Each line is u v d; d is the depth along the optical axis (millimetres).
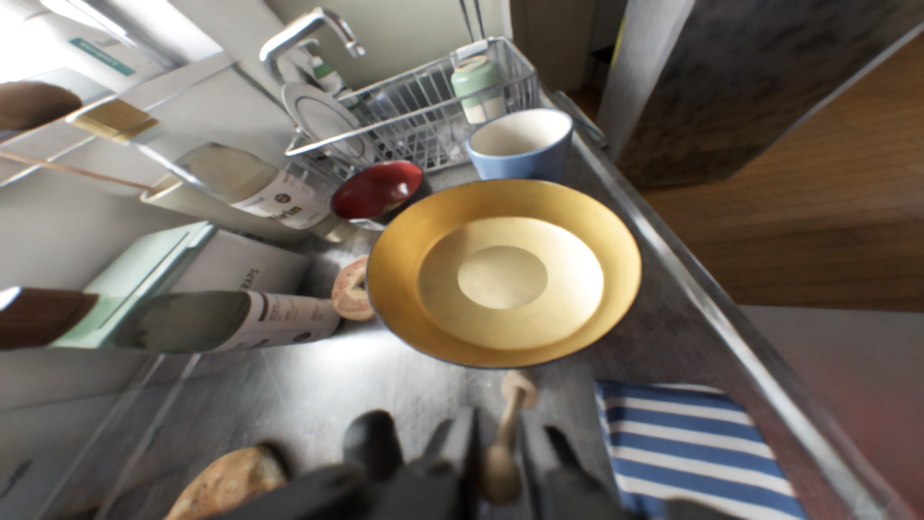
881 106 950
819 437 97
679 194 995
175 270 167
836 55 518
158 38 360
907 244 679
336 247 285
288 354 211
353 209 256
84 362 194
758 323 242
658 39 553
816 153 918
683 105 665
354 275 211
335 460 150
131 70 277
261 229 274
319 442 159
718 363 122
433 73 626
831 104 1026
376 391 168
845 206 782
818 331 225
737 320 126
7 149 187
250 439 175
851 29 474
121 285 165
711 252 825
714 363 122
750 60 543
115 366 207
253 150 383
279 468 153
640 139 798
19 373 170
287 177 208
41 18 232
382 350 185
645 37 613
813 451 97
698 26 492
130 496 178
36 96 208
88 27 255
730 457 100
